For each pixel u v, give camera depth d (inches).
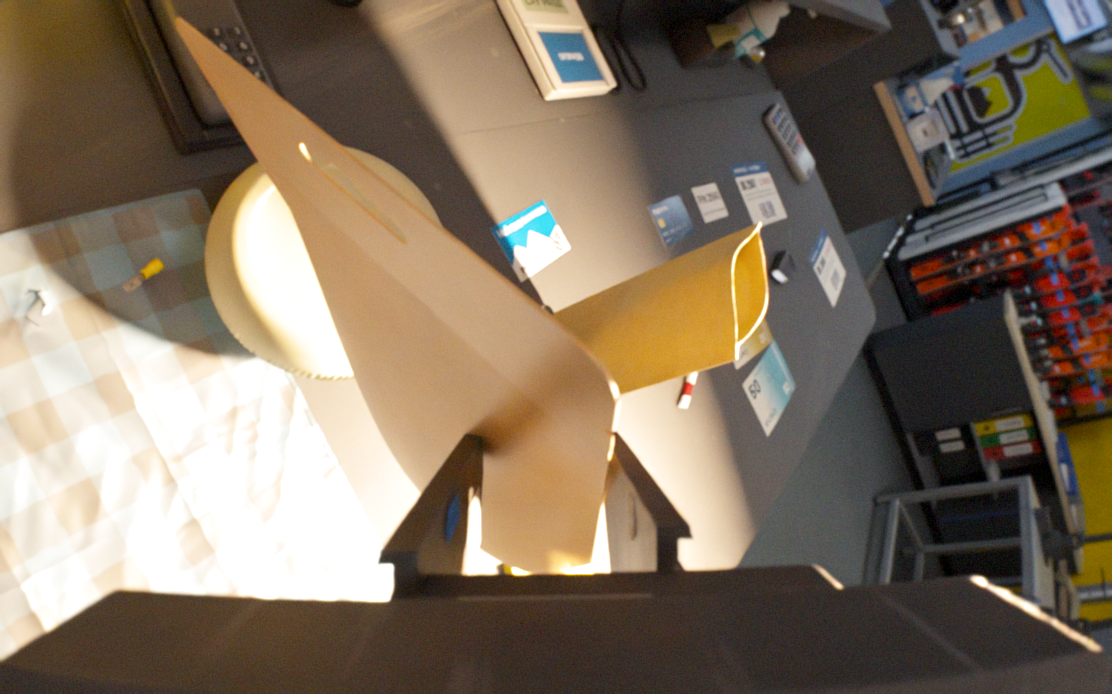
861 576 114.41
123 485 11.39
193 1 13.50
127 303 12.31
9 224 11.05
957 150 280.04
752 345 31.37
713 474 25.82
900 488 142.99
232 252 11.69
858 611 2.15
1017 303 173.64
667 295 15.28
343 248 5.67
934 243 177.02
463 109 21.19
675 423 24.89
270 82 14.62
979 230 167.81
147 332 12.47
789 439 31.65
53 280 11.35
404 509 15.60
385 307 5.67
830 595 2.30
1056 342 169.85
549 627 2.13
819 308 39.79
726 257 14.22
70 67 12.51
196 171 14.12
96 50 13.01
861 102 89.52
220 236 11.76
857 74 88.34
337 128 17.30
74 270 11.71
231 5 14.22
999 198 179.91
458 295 4.00
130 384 11.97
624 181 27.20
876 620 2.06
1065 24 219.52
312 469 14.21
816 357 37.17
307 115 16.71
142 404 12.05
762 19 37.76
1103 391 160.34
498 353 4.32
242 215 11.90
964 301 183.53
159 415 12.23
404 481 15.82
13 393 10.42
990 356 127.01
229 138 14.17
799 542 100.00
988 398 130.19
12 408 10.35
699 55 34.29
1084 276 153.24
